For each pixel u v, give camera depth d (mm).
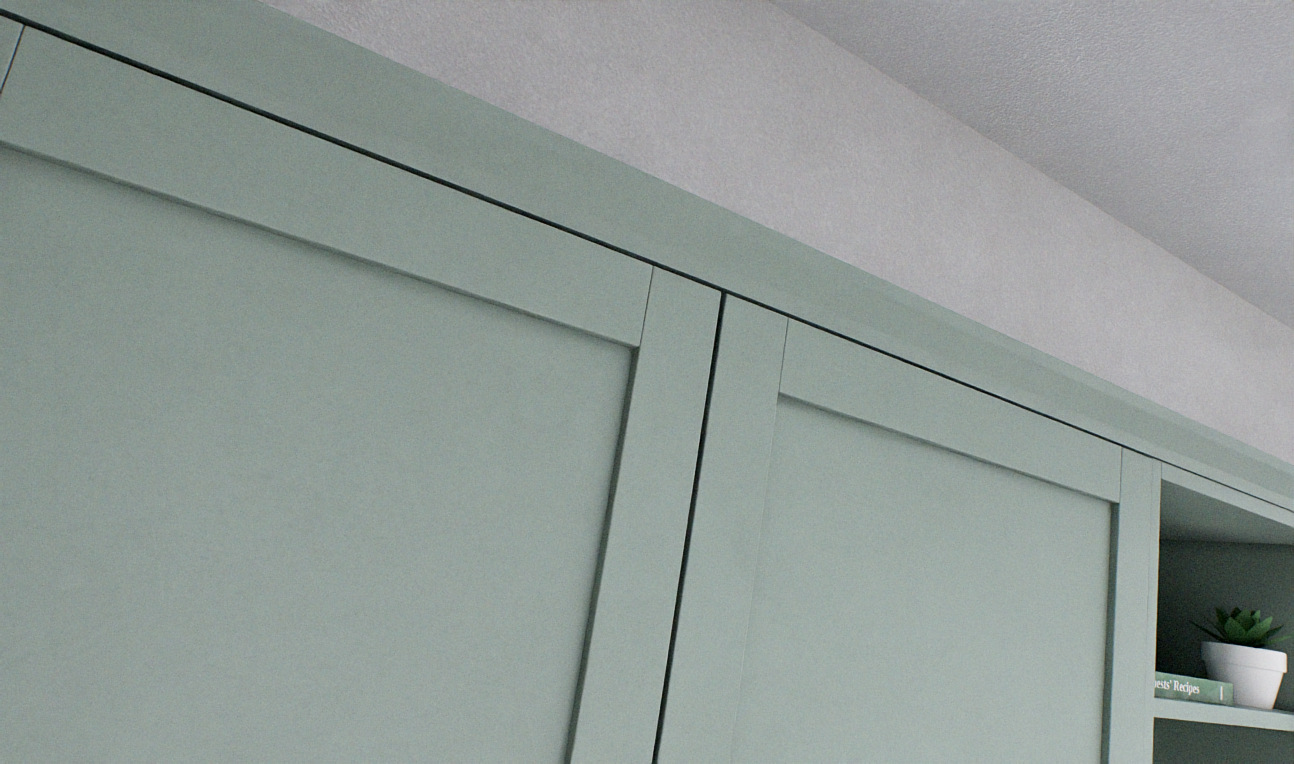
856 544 621
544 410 499
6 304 367
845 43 1134
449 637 456
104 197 391
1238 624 1044
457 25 846
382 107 445
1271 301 1692
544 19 900
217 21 401
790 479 594
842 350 622
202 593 396
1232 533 1101
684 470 538
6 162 372
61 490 371
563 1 915
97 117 385
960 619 674
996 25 1054
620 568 506
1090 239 1423
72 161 379
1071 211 1400
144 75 397
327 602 425
